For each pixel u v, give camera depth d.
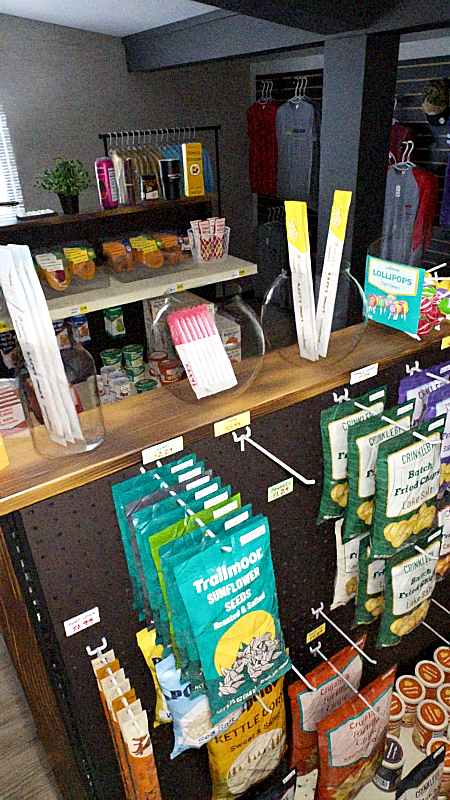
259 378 0.827
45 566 0.719
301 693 1.151
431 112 3.200
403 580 0.937
